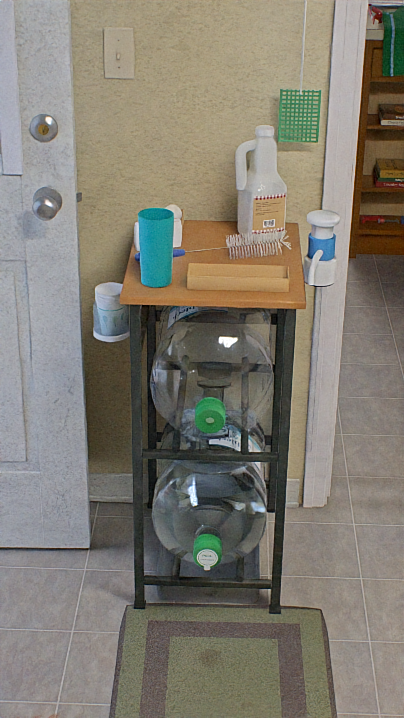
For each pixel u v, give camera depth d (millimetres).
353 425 3500
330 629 2682
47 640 2635
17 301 2605
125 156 2693
